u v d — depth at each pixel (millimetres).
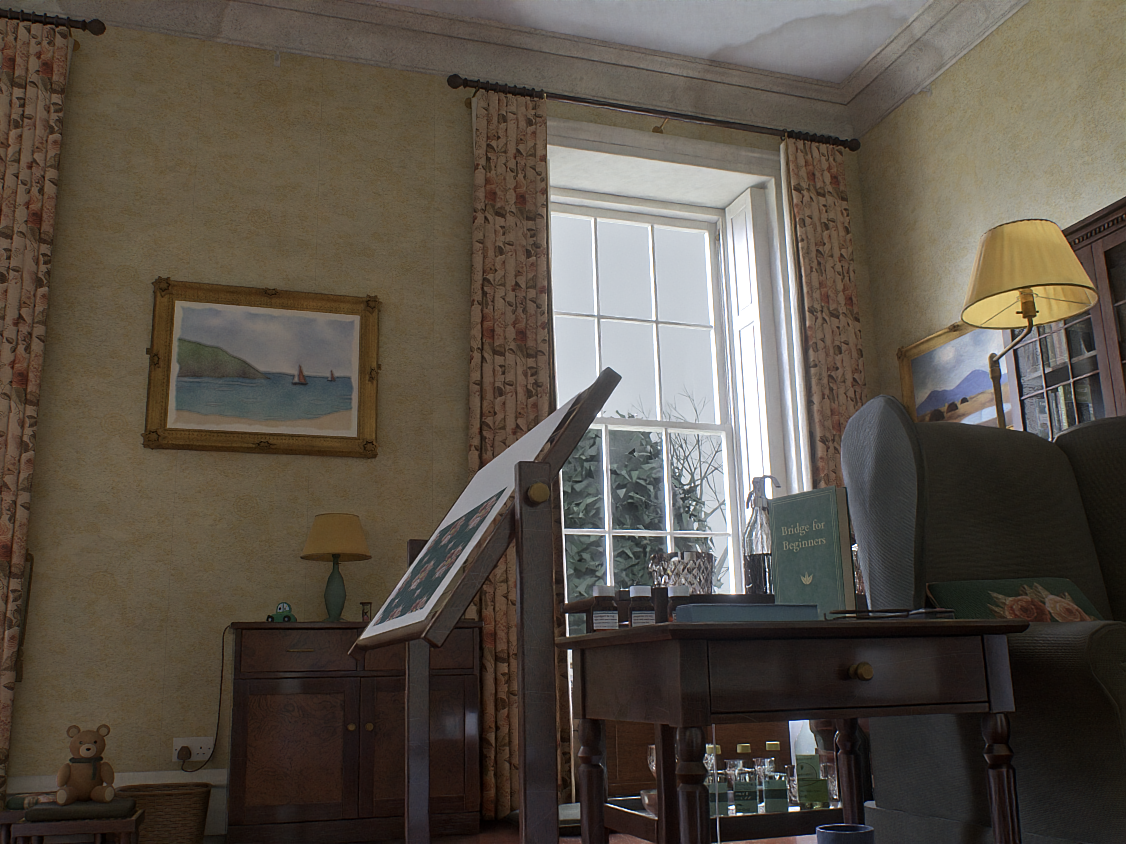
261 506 4322
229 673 4136
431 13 4859
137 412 4250
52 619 3978
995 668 1438
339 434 4470
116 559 4099
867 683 1373
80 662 3975
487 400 4559
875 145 5589
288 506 4357
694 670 1297
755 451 5372
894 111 5441
